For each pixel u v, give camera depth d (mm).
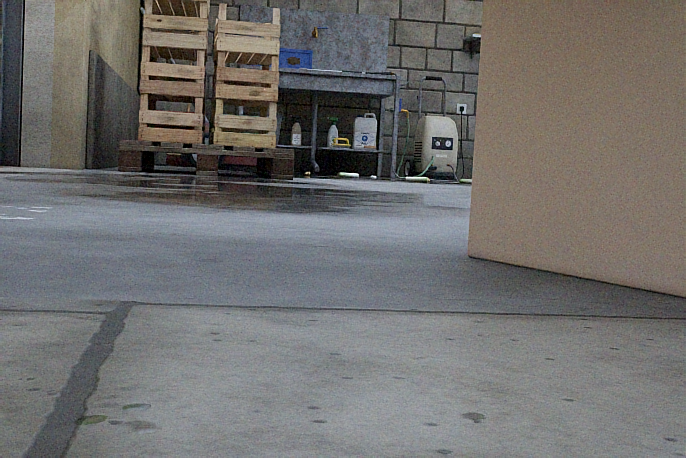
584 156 736
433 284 649
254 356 378
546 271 777
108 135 4864
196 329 431
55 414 280
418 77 7631
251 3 7370
